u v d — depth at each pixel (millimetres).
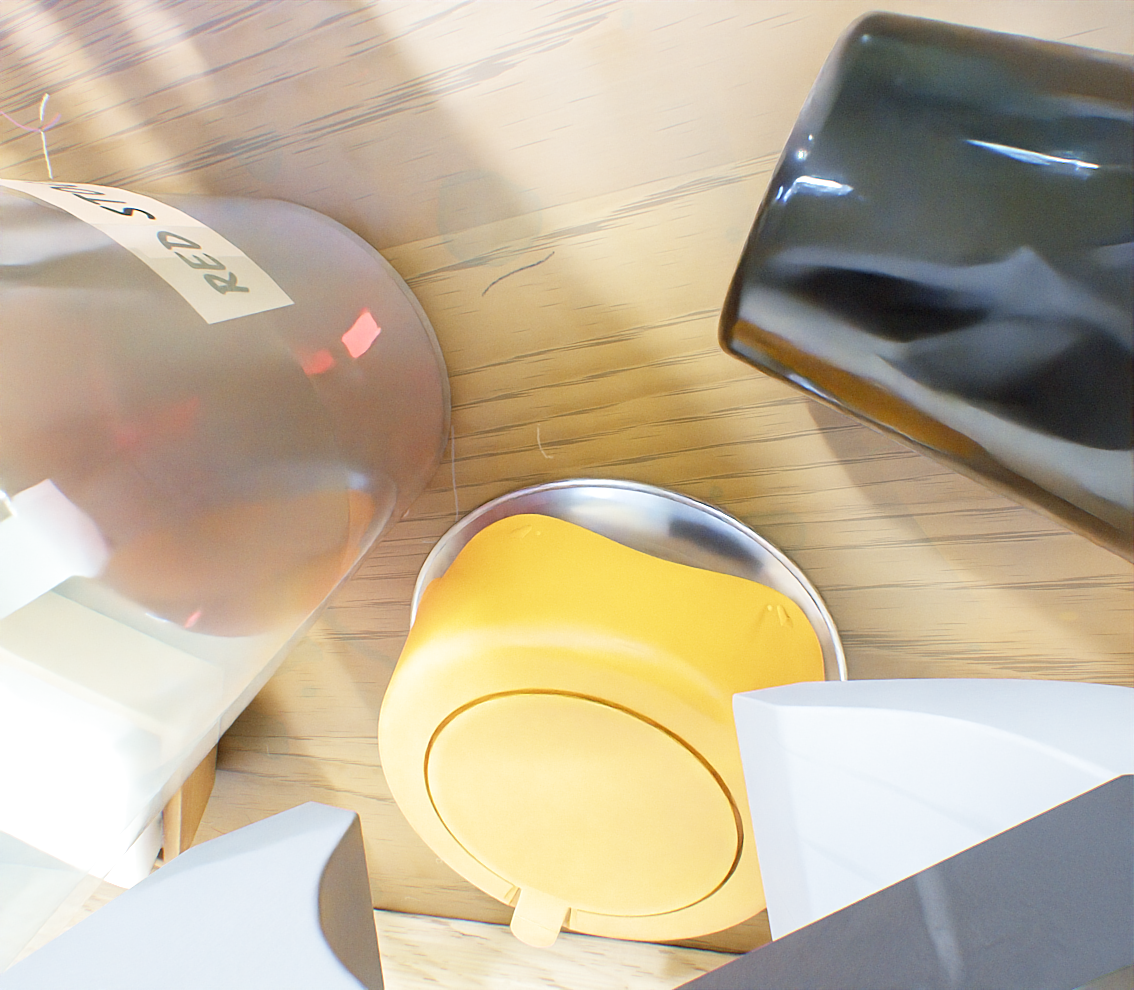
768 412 155
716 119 131
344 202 157
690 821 149
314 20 140
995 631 166
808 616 171
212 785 279
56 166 171
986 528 154
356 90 145
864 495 158
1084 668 164
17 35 158
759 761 87
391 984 269
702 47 126
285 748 264
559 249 149
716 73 127
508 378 167
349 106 146
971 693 61
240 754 274
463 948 276
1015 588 159
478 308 160
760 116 129
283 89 148
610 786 152
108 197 105
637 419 163
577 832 163
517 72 135
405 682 154
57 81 161
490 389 169
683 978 247
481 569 163
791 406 153
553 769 154
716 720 134
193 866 62
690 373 155
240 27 145
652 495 169
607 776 150
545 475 177
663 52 128
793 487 161
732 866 156
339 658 231
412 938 285
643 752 143
